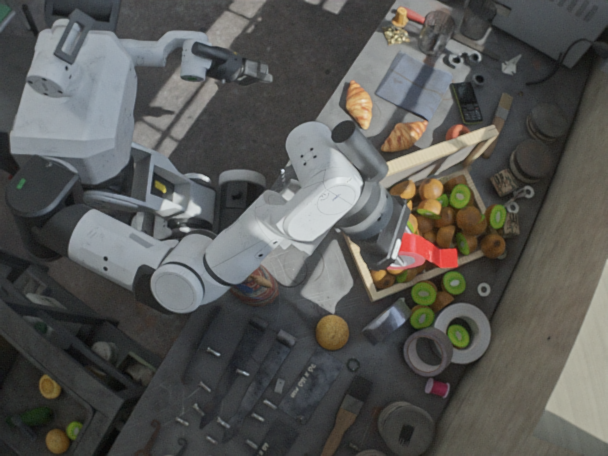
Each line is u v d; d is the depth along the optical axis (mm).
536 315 790
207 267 638
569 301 688
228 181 1859
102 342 1636
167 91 2179
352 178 531
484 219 952
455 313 959
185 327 1010
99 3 761
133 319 1904
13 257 1677
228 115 2136
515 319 882
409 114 1132
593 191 807
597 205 759
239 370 970
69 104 691
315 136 571
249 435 948
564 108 1135
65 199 697
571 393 581
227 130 2116
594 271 652
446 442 852
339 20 2267
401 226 695
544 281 837
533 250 992
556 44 1105
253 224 595
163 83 2191
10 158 764
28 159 691
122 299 1926
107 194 1056
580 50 1070
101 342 1636
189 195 1290
